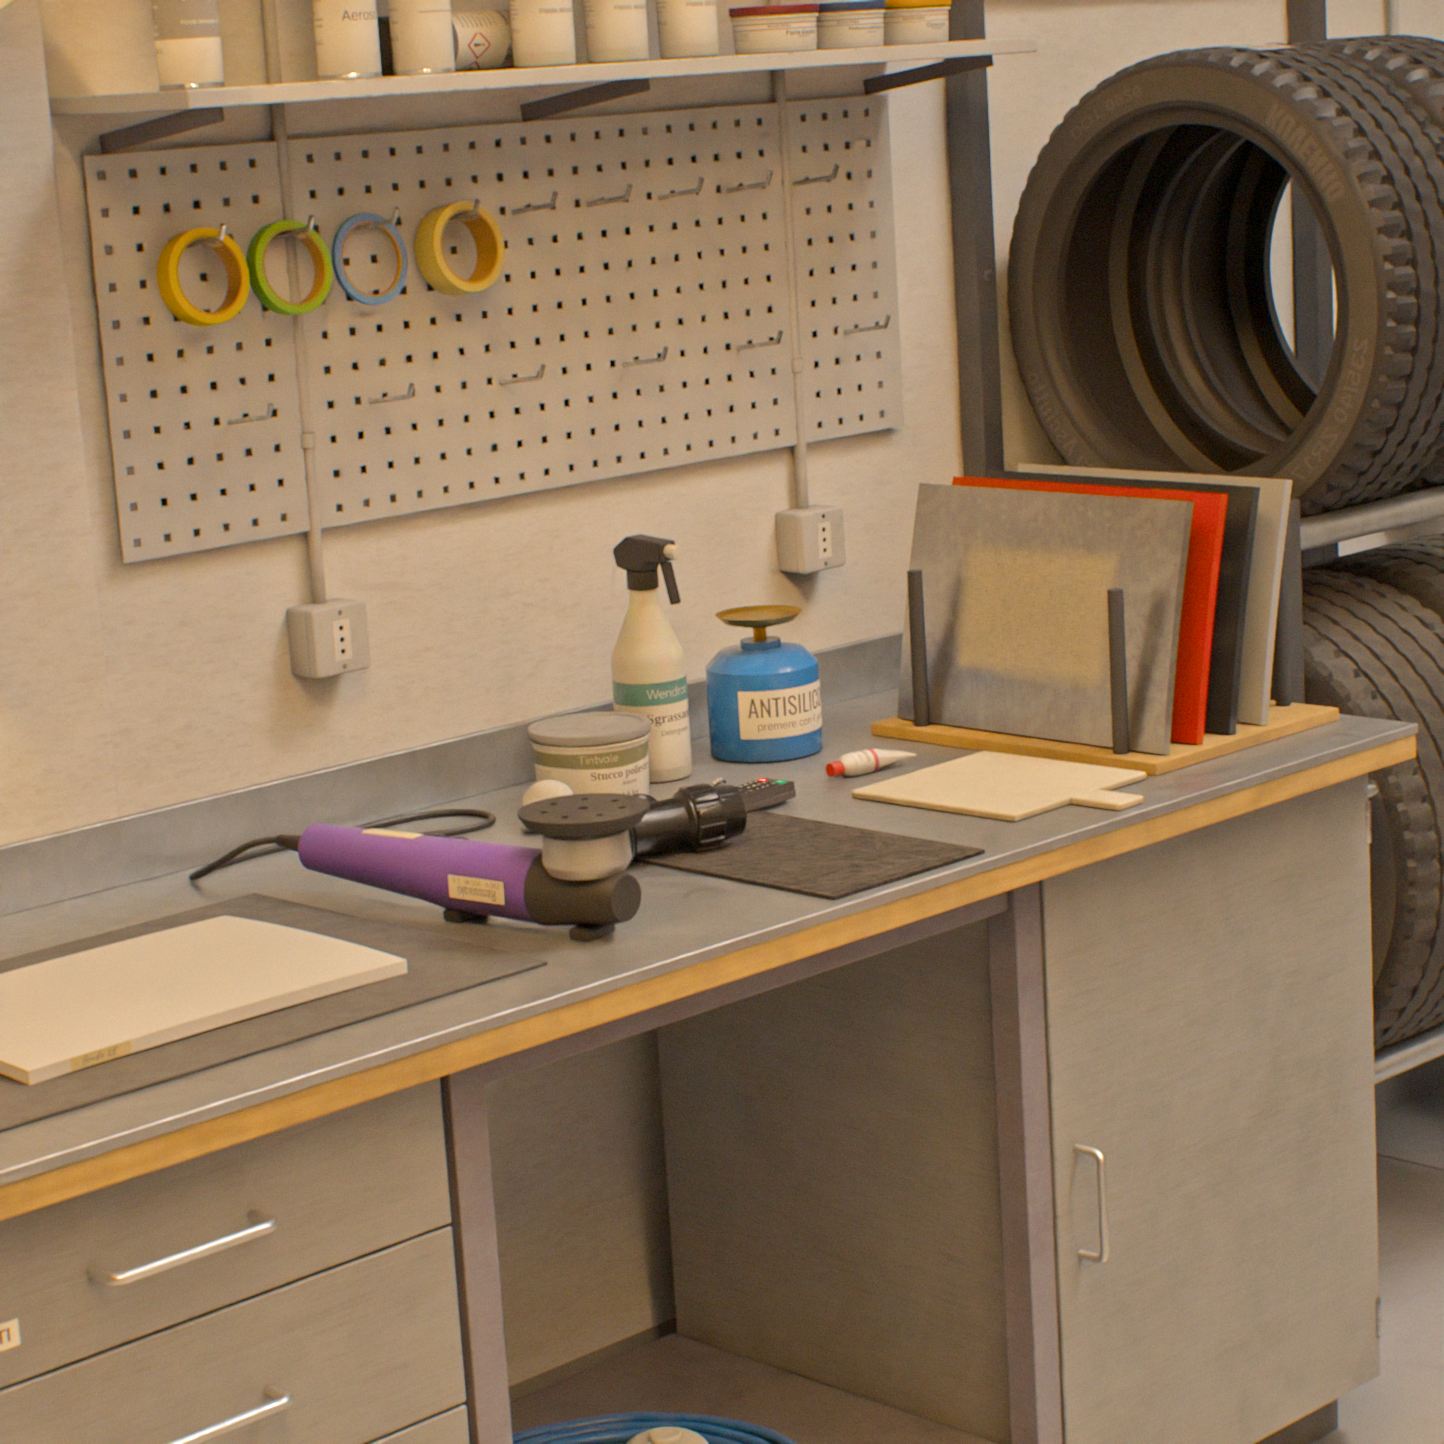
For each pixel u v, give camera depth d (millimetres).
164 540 3488
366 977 2958
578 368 3847
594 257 3847
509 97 3753
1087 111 4163
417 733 3756
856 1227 3754
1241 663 3773
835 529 4131
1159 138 4364
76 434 3329
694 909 3165
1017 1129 3479
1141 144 4373
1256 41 4698
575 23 3810
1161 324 4471
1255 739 3725
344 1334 2856
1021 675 3775
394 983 2958
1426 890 4055
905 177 4222
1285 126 3950
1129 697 3664
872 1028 3675
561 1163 3982
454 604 3774
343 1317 2854
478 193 3716
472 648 3800
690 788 3356
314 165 3554
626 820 3022
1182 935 3628
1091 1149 3518
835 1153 3757
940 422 4317
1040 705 3755
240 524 3535
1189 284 4581
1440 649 4209
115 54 3384
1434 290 3948
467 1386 2973
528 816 3045
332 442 3629
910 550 4302
